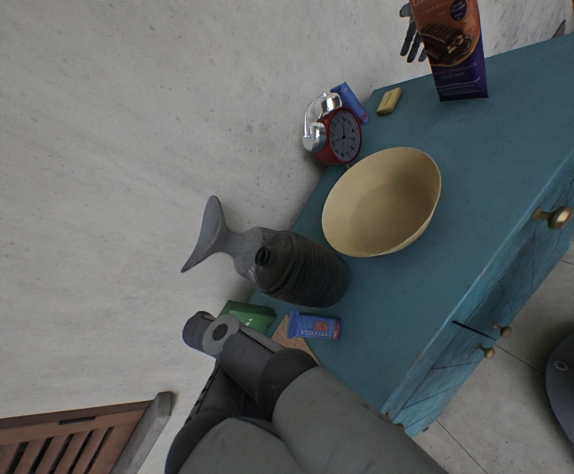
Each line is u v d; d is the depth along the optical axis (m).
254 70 0.410
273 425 0.055
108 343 0.482
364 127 0.503
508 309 0.556
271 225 0.571
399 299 0.299
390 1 0.488
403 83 0.459
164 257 0.467
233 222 0.514
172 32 0.335
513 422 0.686
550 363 0.649
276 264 0.277
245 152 0.463
